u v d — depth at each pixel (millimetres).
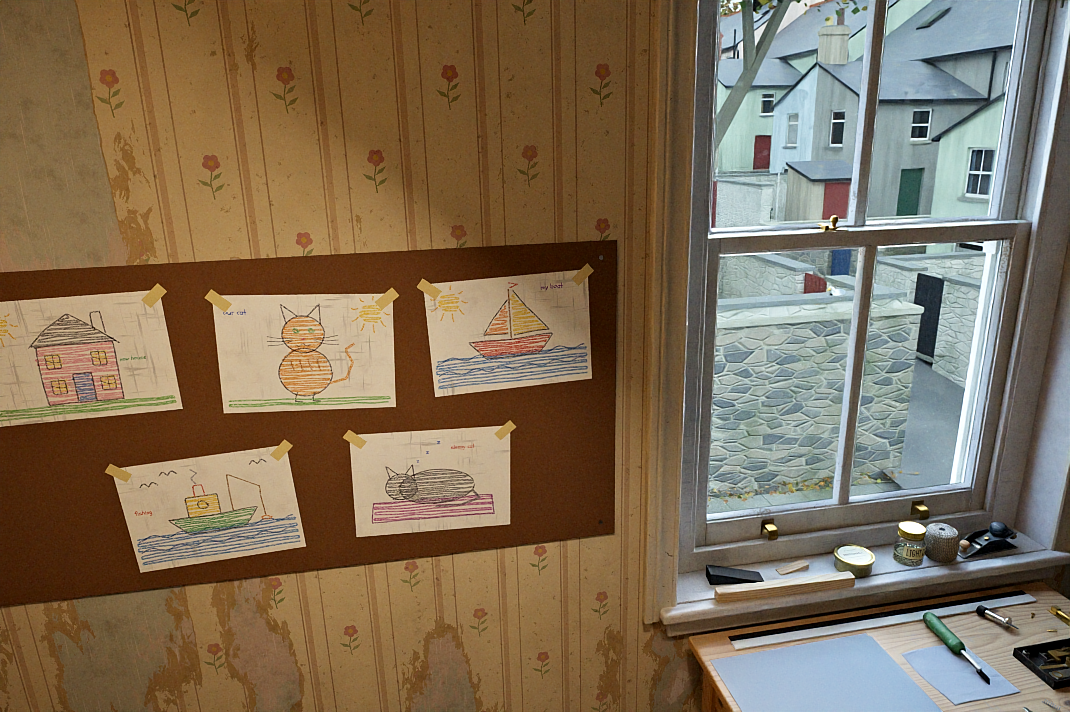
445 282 1288
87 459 1260
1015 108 1602
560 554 1500
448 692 1546
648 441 1445
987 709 1355
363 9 1146
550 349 1360
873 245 1577
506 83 1218
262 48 1136
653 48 1246
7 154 1112
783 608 1632
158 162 1154
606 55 1235
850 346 1653
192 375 1253
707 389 1596
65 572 1311
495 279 1303
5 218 1136
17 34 1070
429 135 1219
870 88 1527
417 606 1472
